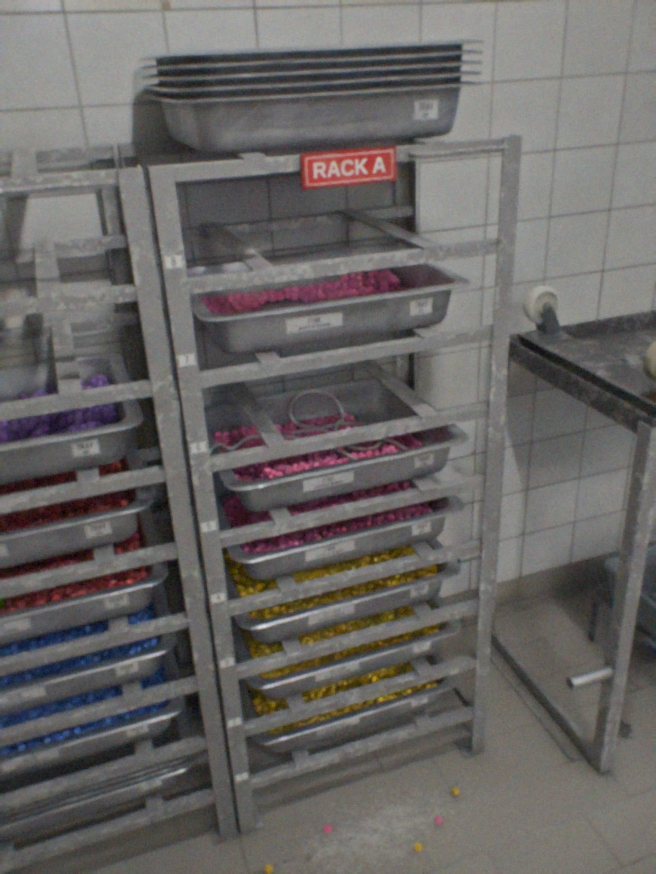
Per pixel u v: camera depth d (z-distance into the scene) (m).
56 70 1.627
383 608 1.900
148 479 1.497
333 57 1.322
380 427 1.631
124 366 1.757
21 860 1.774
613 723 2.022
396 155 1.403
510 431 2.427
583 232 2.222
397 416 2.051
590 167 2.145
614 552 2.819
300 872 1.885
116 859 1.938
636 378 1.837
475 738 2.142
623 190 2.210
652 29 2.042
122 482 1.481
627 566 1.807
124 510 1.532
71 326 1.788
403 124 1.429
